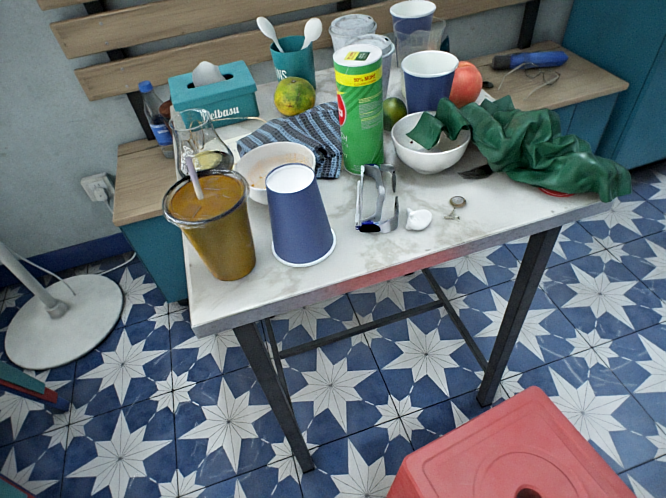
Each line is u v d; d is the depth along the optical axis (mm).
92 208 1539
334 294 560
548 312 1338
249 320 544
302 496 1056
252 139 741
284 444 1144
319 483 1071
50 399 1205
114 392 1297
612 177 575
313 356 1314
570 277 1420
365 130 630
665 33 1264
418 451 675
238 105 817
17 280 1645
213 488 1087
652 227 1533
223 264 532
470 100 764
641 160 1616
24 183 1405
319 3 1251
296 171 536
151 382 1308
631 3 1337
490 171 659
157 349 1386
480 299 1396
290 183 520
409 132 656
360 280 556
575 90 1354
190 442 1172
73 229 1573
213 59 1269
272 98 898
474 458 660
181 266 1338
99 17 1115
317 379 1261
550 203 605
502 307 1367
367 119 618
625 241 1501
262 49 1291
